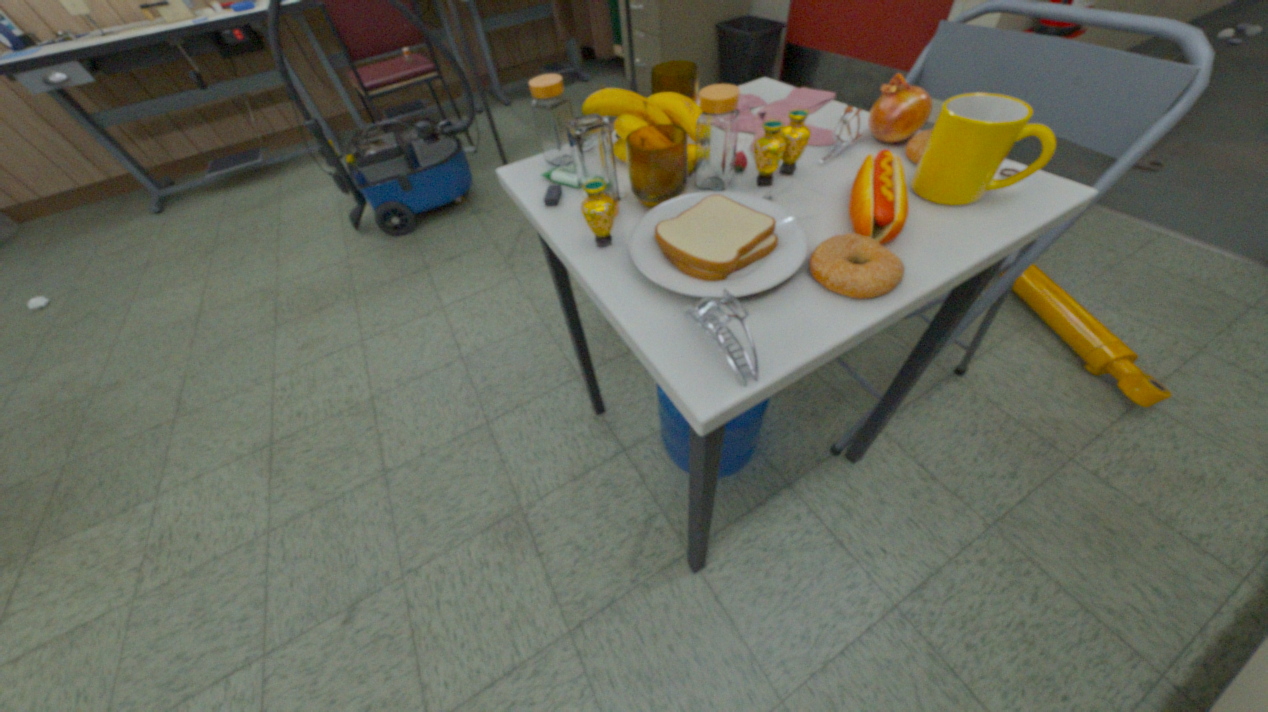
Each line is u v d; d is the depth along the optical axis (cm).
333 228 211.1
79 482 126.3
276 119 281.7
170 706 87.2
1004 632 81.2
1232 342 117.2
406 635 91.3
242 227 221.8
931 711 75.1
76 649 96.2
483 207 209.4
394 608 95.0
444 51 177.9
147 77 243.2
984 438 106.6
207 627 96.4
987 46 78.1
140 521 115.7
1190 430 102.6
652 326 42.5
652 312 43.8
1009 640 80.4
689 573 93.5
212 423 136.0
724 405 35.6
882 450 107.3
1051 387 113.9
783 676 80.3
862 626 84.1
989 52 78.2
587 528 102.1
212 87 238.8
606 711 79.6
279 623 95.4
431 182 191.2
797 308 42.1
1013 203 49.5
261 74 245.1
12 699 91.0
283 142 290.6
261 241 210.0
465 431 124.0
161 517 115.9
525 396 130.2
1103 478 97.5
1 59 189.9
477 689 83.8
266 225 220.5
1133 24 63.8
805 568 91.8
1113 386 112.3
